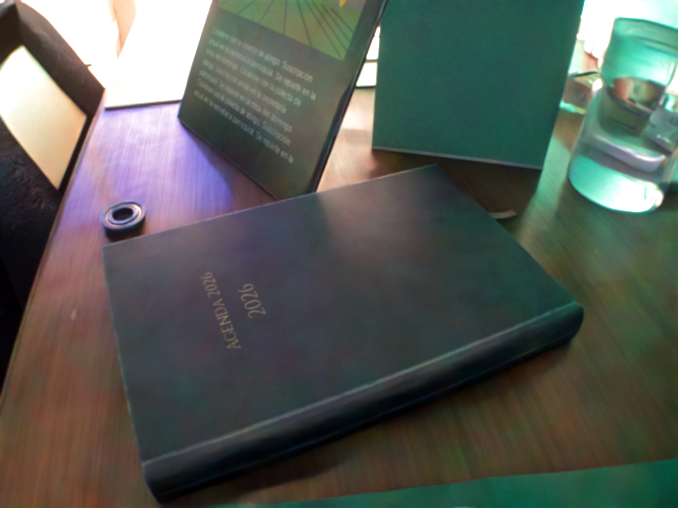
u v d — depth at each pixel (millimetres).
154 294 289
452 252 321
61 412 261
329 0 353
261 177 413
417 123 440
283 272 305
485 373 273
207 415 234
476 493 184
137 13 1753
